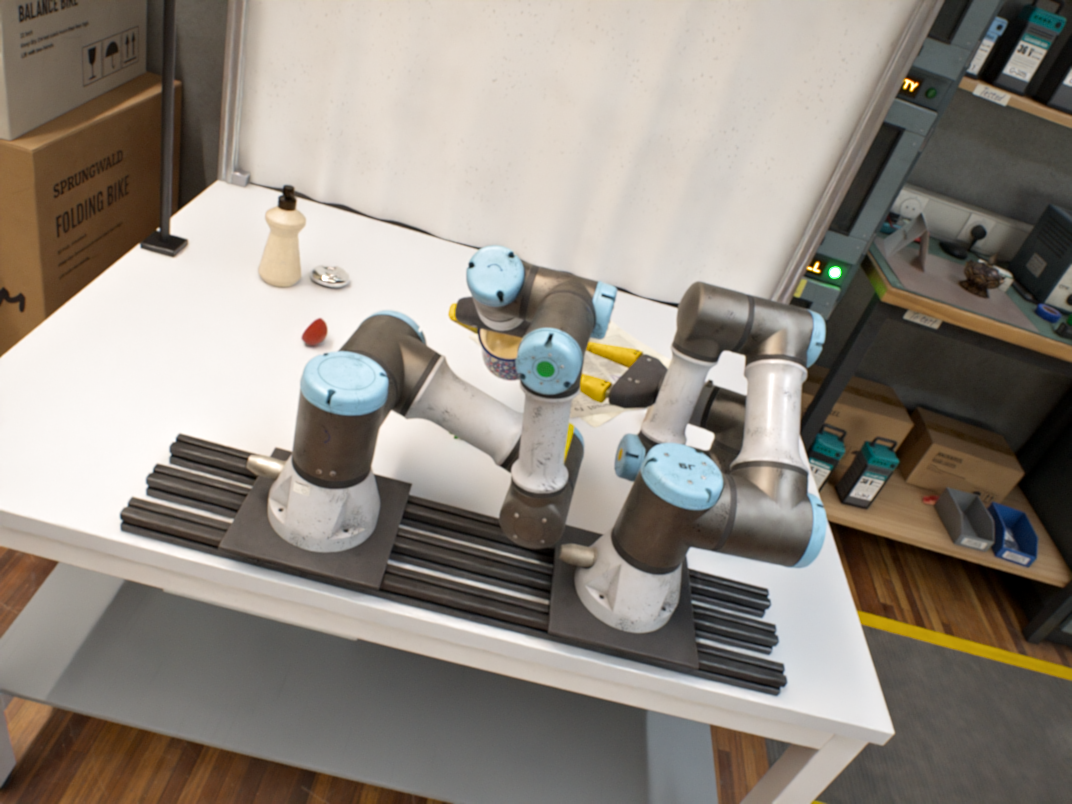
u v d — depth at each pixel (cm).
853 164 153.5
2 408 98.3
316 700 130.8
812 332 96.4
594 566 93.5
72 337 112.8
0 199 165.2
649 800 132.7
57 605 131.0
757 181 161.5
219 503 93.4
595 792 131.3
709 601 104.7
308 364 82.7
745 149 158.5
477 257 84.5
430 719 133.8
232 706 125.9
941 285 181.9
